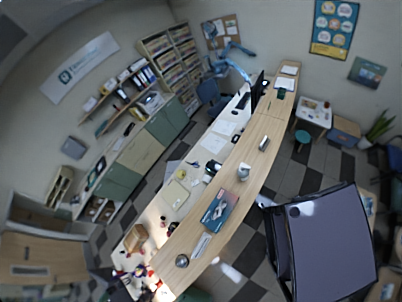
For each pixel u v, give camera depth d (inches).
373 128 31.21
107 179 61.72
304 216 17.26
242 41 60.02
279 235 26.13
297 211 28.00
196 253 17.68
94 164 64.47
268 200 53.77
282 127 30.07
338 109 48.48
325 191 18.01
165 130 88.59
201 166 46.91
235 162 29.25
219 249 18.69
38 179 31.20
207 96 75.85
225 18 51.18
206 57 67.28
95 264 49.84
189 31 70.73
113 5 32.53
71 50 30.19
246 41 58.52
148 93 78.08
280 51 50.89
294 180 53.96
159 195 44.95
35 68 18.25
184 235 22.34
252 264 37.60
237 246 45.34
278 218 29.25
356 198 13.13
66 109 40.67
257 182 24.53
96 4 25.53
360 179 34.82
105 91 50.61
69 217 80.42
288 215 18.81
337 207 14.72
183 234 22.53
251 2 35.90
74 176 53.37
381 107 23.65
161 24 61.52
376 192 25.37
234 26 53.31
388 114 21.12
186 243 21.09
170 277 16.60
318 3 18.40
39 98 25.53
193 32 72.00
